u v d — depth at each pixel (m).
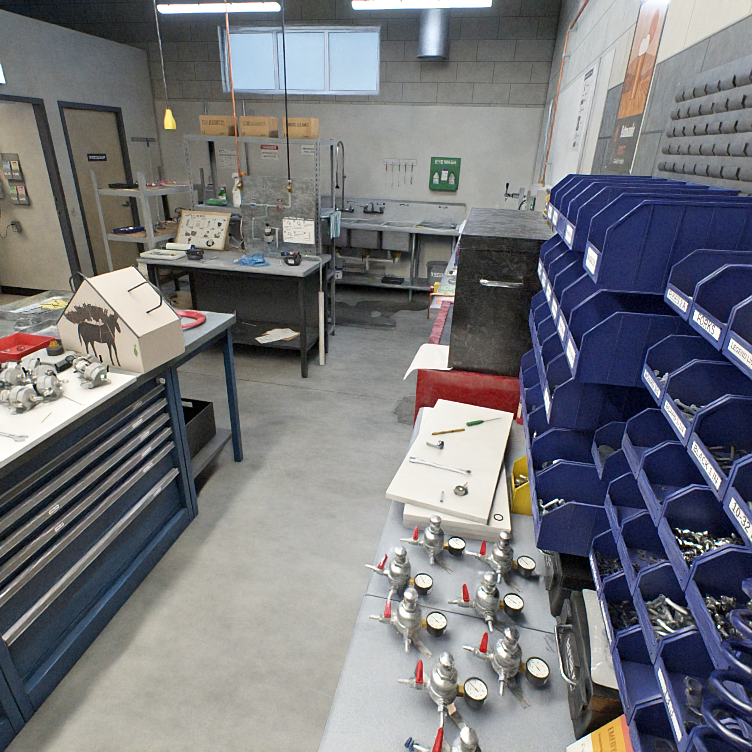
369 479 2.872
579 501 1.098
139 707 1.684
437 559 1.237
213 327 2.448
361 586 2.174
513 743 0.865
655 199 0.828
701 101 1.172
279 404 3.660
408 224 6.197
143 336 1.905
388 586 1.165
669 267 0.742
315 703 1.714
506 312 1.793
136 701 1.701
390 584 1.138
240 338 4.170
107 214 5.942
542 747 0.861
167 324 2.021
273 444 3.173
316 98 5.968
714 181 1.051
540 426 1.357
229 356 2.686
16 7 6.309
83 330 1.955
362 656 1.004
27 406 1.612
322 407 3.639
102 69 5.535
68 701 1.694
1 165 5.272
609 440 1.000
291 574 2.222
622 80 2.038
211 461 2.985
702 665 0.588
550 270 1.319
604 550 0.928
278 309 4.521
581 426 1.032
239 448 2.945
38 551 1.631
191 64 6.124
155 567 2.235
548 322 1.378
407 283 6.218
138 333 1.889
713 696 0.576
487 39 5.350
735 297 0.608
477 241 1.714
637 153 1.692
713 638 0.485
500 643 0.952
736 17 1.072
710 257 0.690
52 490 1.624
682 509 0.626
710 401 0.667
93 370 1.760
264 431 3.312
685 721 0.550
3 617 1.530
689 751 0.503
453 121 5.742
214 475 2.861
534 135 5.619
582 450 1.202
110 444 1.868
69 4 6.152
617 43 2.219
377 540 2.430
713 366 0.646
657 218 0.720
